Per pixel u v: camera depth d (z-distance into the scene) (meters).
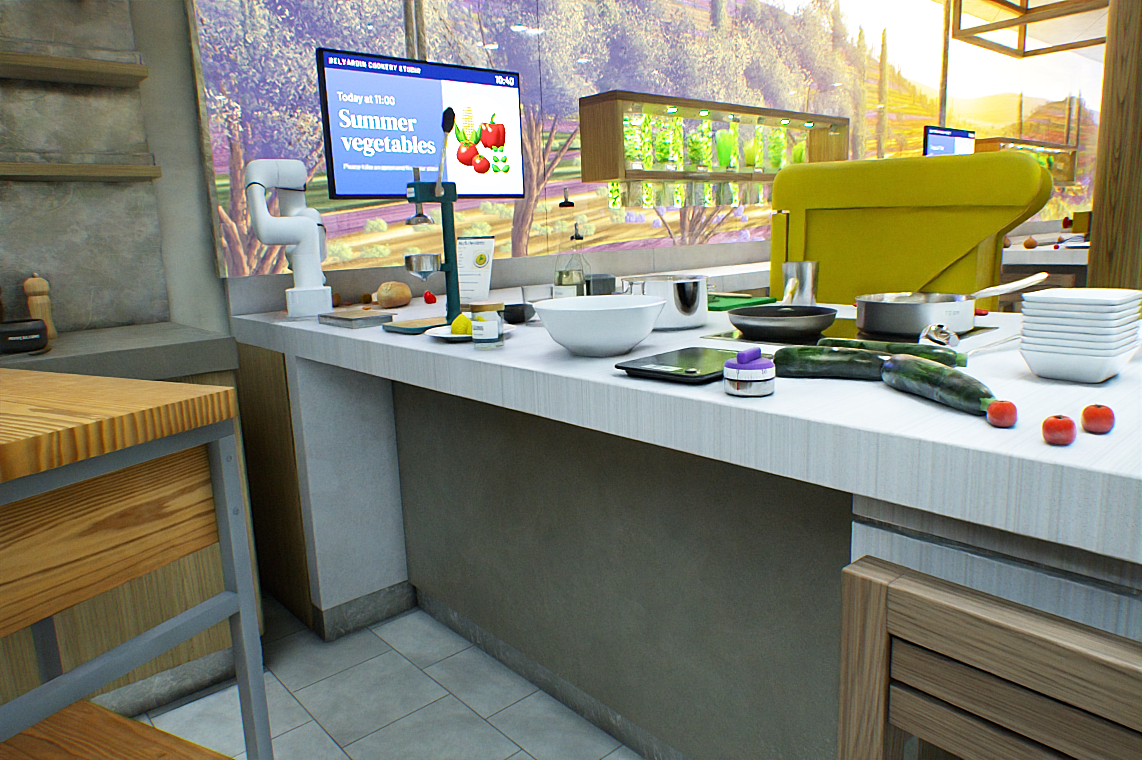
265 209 2.197
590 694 1.765
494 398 1.385
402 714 1.883
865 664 0.818
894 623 0.785
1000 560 0.823
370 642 2.223
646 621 1.583
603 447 1.604
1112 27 2.320
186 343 1.822
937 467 0.794
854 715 0.838
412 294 2.847
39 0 2.033
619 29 3.395
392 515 2.327
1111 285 2.379
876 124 4.975
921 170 2.071
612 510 1.612
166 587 1.871
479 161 2.665
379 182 2.425
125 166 2.044
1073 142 7.550
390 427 2.290
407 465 2.276
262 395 2.316
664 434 1.080
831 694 1.267
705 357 1.226
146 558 0.839
